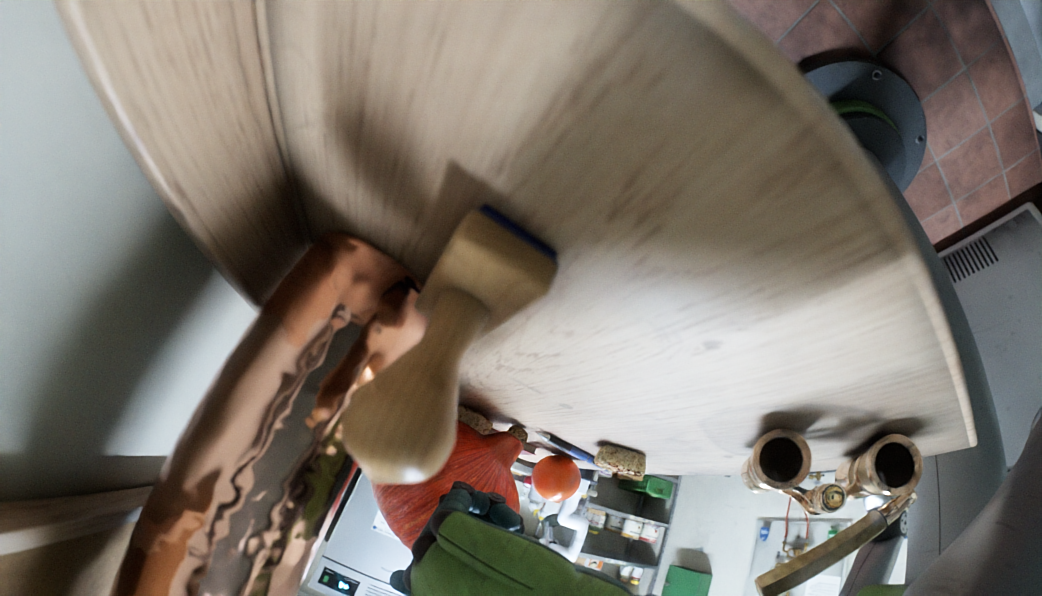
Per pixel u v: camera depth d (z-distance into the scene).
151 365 0.088
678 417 0.168
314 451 0.096
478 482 0.259
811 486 1.437
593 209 0.078
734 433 0.162
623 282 0.096
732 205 0.062
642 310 0.103
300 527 0.087
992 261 0.437
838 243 0.056
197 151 0.063
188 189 0.067
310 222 0.137
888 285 0.056
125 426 0.076
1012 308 0.353
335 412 0.105
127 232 0.061
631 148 0.061
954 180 0.496
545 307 0.123
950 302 0.273
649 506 2.582
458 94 0.064
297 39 0.060
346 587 1.134
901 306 0.057
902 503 0.090
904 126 0.481
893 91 0.444
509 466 0.305
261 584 0.069
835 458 0.148
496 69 0.057
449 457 0.262
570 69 0.053
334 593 1.096
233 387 0.088
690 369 0.122
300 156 0.099
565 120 0.062
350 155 0.091
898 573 0.692
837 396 0.098
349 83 0.069
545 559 0.108
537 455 0.511
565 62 0.052
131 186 0.056
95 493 0.056
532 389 0.211
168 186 0.059
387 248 0.130
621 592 0.095
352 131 0.082
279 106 0.081
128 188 0.055
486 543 0.114
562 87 0.056
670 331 0.106
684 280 0.085
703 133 0.053
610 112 0.057
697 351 0.110
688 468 0.266
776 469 0.127
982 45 0.231
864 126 0.494
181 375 0.110
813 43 0.505
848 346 0.077
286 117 0.085
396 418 0.071
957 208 0.537
